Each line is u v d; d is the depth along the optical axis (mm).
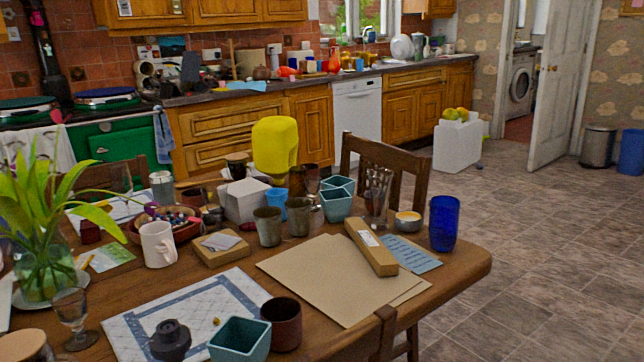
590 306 2065
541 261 2452
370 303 956
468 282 1065
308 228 1281
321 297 985
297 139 1637
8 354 686
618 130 3843
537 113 3616
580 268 2369
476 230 2836
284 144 1564
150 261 1140
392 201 1637
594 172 3732
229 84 3294
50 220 970
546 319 1992
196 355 832
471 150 4020
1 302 918
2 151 2205
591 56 3850
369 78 3843
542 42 6835
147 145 2712
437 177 3789
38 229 1035
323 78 3479
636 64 3615
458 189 3509
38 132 2278
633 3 3518
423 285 1016
